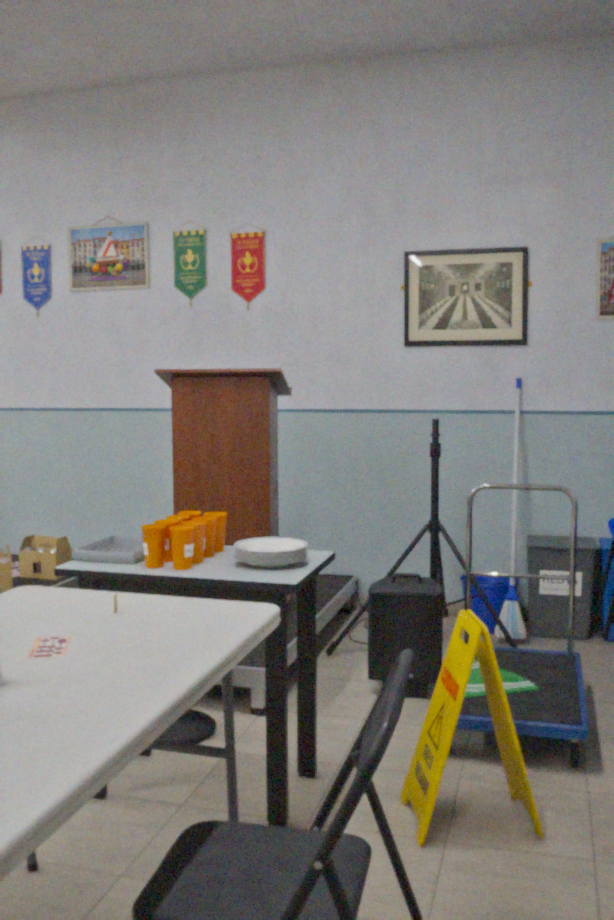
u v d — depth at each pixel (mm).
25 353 5231
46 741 1310
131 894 2126
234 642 1808
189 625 1934
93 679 1585
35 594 2212
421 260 4508
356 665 3859
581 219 4279
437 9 3897
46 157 5071
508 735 2419
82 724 1376
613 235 4244
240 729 3157
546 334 4379
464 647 2414
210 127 4772
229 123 4739
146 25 4063
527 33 4168
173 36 4204
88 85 4905
